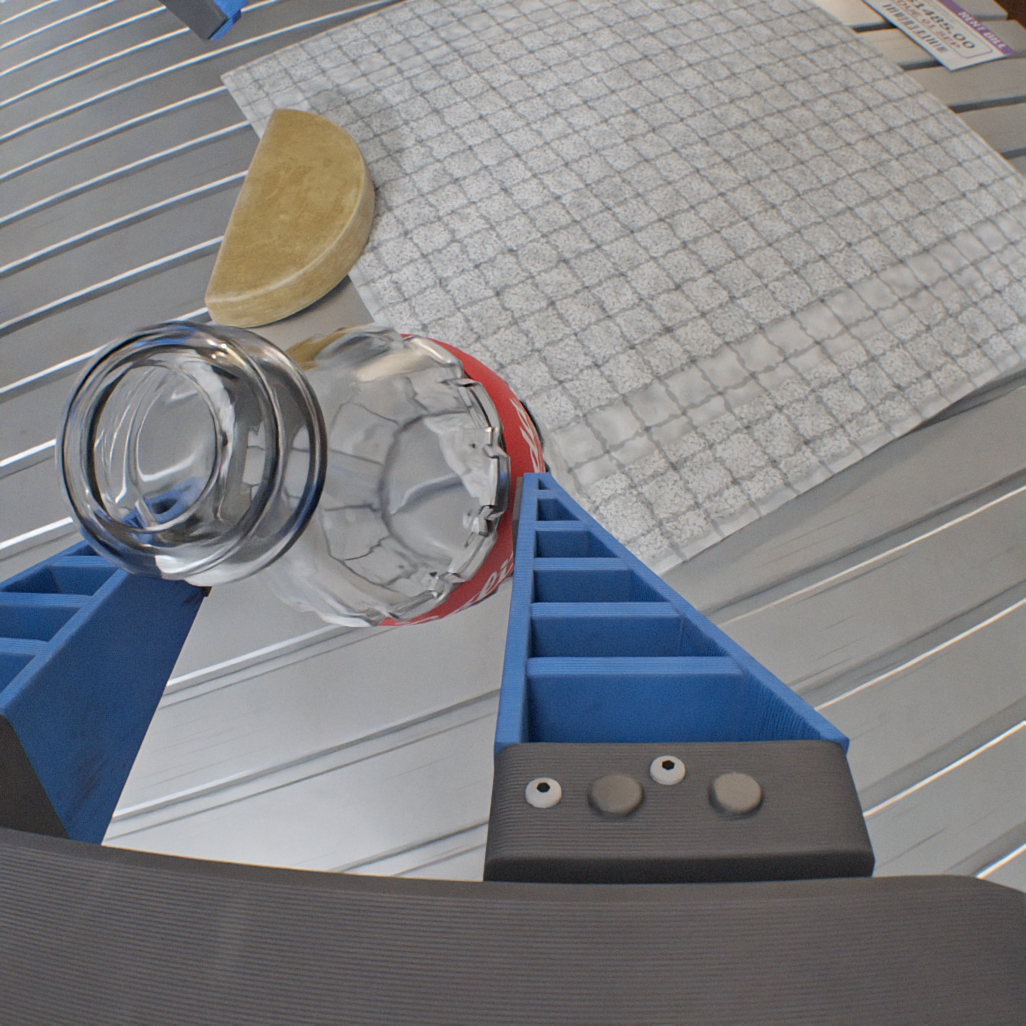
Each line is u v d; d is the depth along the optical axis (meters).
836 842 0.058
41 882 0.054
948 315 0.387
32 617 0.104
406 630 0.355
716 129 0.456
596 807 0.064
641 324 0.402
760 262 0.411
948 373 0.373
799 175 0.435
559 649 0.094
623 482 0.368
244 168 0.487
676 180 0.441
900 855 0.290
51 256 0.485
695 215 0.429
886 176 0.431
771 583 0.349
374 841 0.320
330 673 0.351
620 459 0.373
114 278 0.461
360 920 0.050
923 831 0.293
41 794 0.086
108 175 0.503
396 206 0.452
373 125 0.484
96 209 0.489
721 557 0.352
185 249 0.463
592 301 0.411
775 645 0.334
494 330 0.409
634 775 0.067
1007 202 0.417
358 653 0.353
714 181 0.438
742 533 0.356
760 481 0.360
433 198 0.452
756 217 0.424
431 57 0.509
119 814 0.335
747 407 0.377
